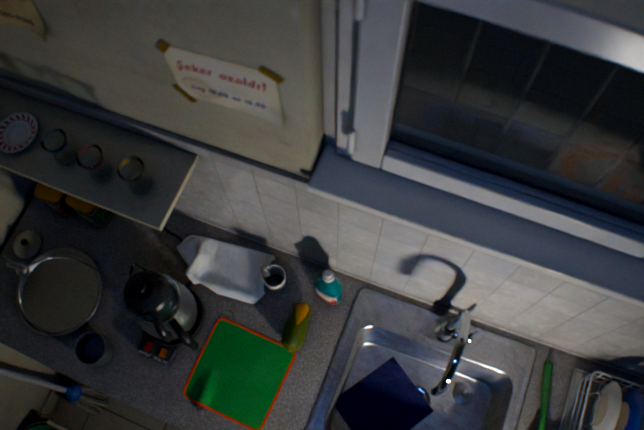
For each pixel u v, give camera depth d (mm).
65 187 1262
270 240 1680
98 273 1679
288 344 1558
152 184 1263
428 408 1692
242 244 1732
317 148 1160
